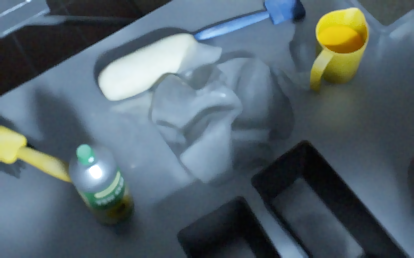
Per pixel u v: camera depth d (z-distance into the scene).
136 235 1.034
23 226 1.051
